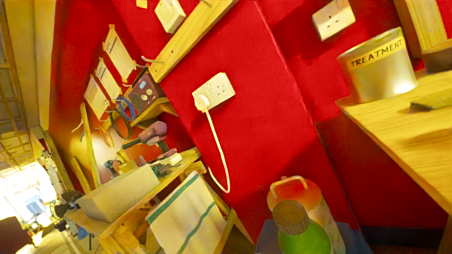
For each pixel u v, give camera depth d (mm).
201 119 607
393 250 579
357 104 344
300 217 204
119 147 1548
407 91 279
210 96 497
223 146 606
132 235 378
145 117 871
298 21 475
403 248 568
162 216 454
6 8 1214
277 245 422
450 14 330
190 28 456
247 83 458
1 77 2075
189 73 548
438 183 116
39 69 1868
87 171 2691
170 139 1056
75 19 1061
